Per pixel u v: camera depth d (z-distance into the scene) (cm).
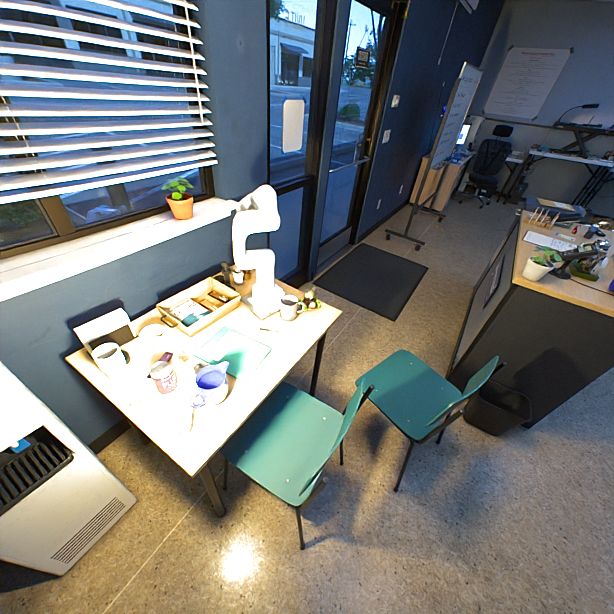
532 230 194.7
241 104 131.3
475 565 128.1
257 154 153.0
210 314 119.3
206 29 106.8
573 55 462.4
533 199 238.0
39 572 114.0
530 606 120.5
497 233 436.9
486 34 462.5
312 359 209.5
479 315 200.3
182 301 130.0
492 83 524.9
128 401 93.4
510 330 156.3
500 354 166.7
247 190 158.3
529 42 479.4
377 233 390.2
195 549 122.4
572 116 493.9
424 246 374.4
